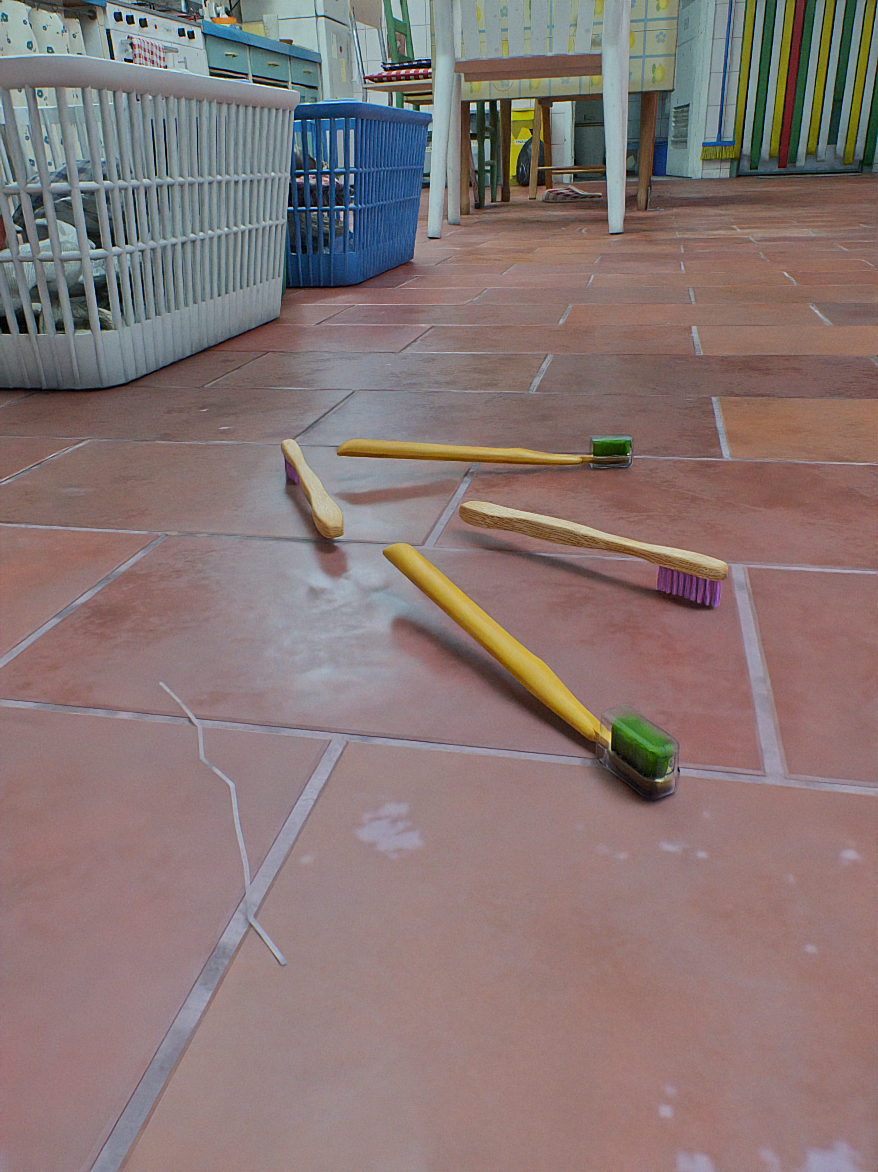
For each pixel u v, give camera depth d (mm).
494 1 2190
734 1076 200
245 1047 211
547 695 325
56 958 237
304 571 457
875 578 427
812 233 2136
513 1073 202
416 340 1042
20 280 798
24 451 674
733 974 225
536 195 4787
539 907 247
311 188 1558
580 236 2278
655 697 340
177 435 700
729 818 277
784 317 1090
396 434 681
